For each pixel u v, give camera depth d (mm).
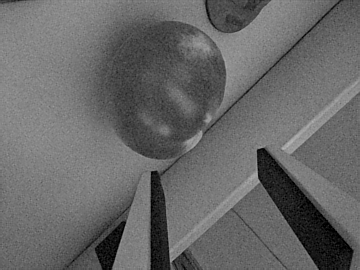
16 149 141
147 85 97
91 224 222
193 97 99
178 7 137
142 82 97
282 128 185
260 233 526
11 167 147
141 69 97
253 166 185
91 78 137
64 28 116
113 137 172
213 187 195
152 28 105
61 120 144
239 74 196
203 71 99
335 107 178
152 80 96
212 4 143
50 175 165
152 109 99
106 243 224
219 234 570
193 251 586
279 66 206
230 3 149
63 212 194
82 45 124
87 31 122
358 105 522
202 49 100
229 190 188
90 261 231
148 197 55
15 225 177
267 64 206
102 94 147
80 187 186
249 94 211
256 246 520
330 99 175
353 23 187
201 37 104
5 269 201
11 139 136
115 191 210
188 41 99
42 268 226
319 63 189
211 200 192
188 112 100
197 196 200
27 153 146
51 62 122
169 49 96
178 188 212
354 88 174
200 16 147
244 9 156
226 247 551
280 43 198
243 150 194
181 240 193
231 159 197
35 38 112
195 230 191
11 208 166
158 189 59
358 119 512
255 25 173
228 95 206
